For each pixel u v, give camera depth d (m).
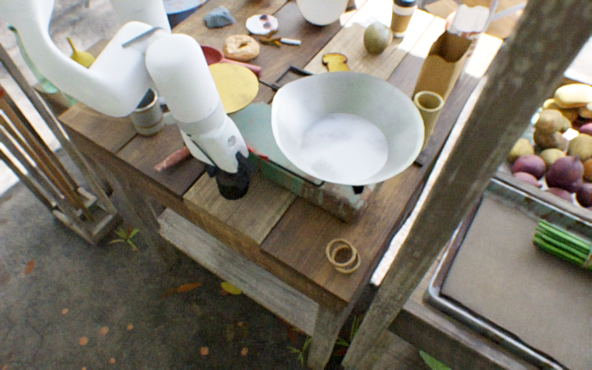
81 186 1.821
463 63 0.889
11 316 1.504
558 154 0.899
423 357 1.186
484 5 2.138
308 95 0.730
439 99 0.785
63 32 2.427
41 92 1.298
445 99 0.935
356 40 1.089
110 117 0.936
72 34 2.416
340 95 0.744
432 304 0.605
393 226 0.783
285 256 0.748
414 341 0.652
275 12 1.164
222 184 0.778
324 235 0.771
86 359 1.422
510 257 0.640
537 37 0.201
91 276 1.589
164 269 1.605
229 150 0.663
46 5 0.529
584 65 2.263
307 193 0.770
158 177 0.844
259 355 1.430
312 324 1.233
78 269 1.605
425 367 1.221
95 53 1.399
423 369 1.218
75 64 0.508
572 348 0.566
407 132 0.682
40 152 1.287
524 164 0.847
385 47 1.012
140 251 1.648
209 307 1.523
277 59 1.046
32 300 1.537
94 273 1.596
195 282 1.576
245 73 0.821
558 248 0.633
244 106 0.771
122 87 0.530
